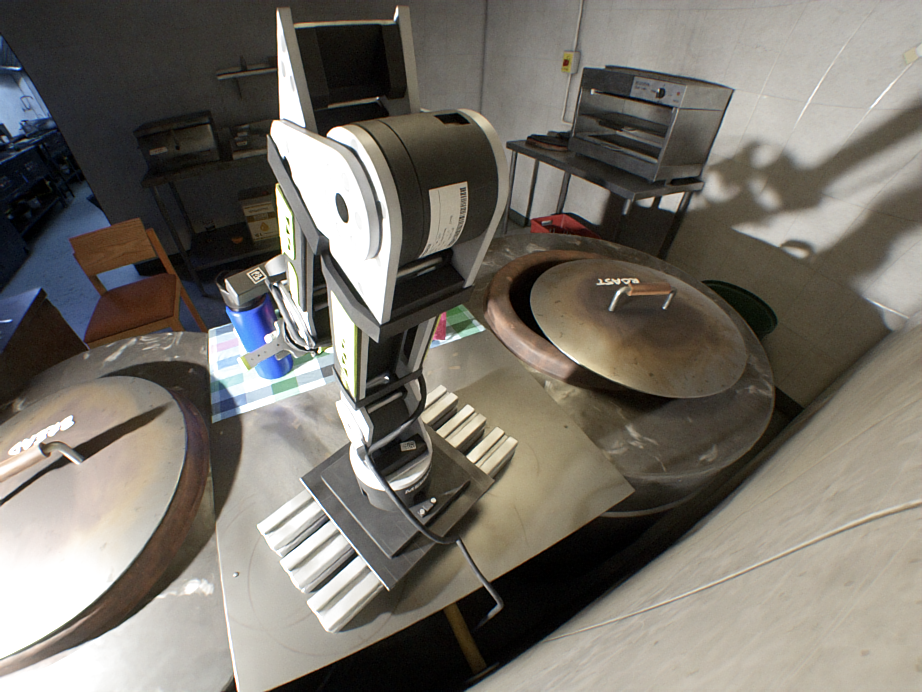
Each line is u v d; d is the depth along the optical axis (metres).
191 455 0.506
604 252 0.981
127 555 0.389
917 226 0.990
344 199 0.127
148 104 2.062
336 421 0.581
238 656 0.349
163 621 0.372
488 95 2.907
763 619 0.104
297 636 0.366
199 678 0.333
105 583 0.364
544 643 0.471
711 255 1.733
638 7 1.554
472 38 2.631
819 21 1.036
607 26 1.748
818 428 0.455
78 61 1.750
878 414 0.234
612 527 0.661
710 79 1.412
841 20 0.999
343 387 0.285
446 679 0.940
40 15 1.572
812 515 0.161
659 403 0.592
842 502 0.143
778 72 1.175
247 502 0.482
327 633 0.369
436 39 2.540
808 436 0.472
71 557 0.376
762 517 0.252
